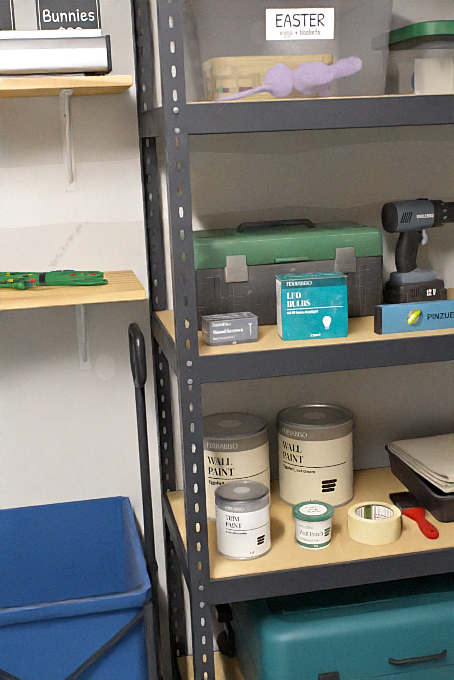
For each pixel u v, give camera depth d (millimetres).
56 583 2064
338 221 1946
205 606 1667
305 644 1759
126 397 2067
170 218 1511
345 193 2067
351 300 1809
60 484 2080
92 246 1981
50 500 2083
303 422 1944
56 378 2027
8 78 1638
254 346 1618
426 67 1730
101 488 2101
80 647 1633
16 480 2058
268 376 1600
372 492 2031
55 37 1651
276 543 1799
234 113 1492
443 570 1754
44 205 1942
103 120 1930
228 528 1727
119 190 1967
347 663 1785
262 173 2020
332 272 1682
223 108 1487
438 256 2144
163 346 1802
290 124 1514
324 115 1522
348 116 1531
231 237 1747
